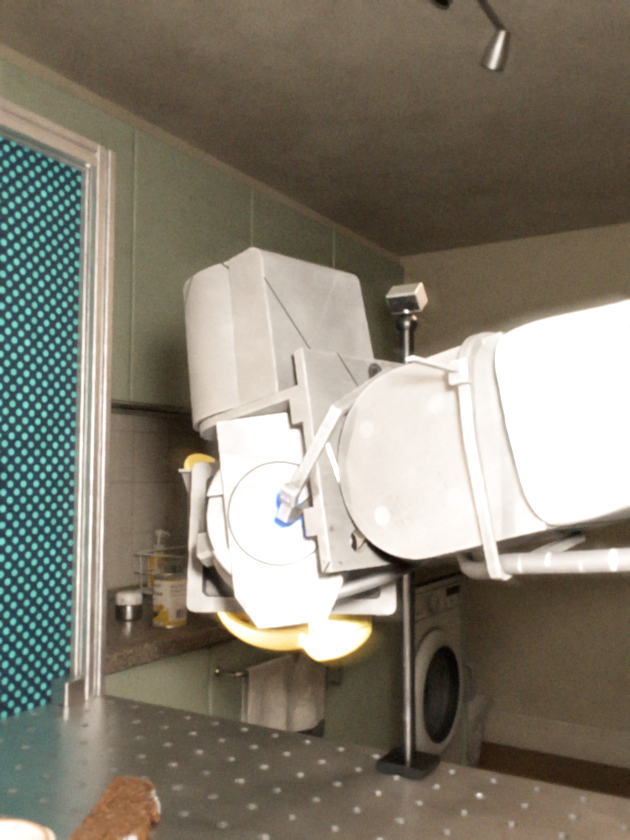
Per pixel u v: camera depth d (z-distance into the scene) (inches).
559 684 139.10
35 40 79.61
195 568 15.03
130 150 77.70
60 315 49.80
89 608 49.14
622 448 7.49
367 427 10.06
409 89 89.54
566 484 7.82
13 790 35.31
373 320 121.52
